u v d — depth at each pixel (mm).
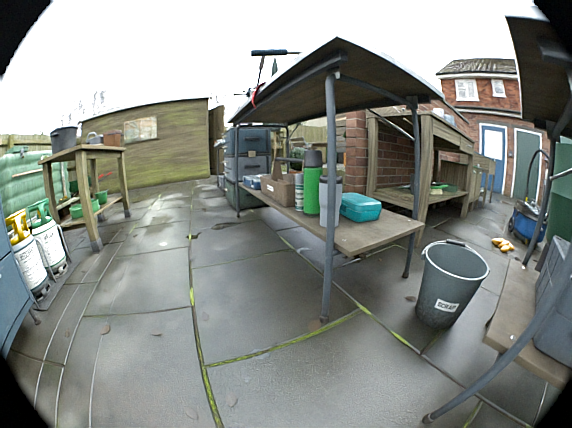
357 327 611
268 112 1278
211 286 836
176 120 3892
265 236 1386
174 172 4238
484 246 1045
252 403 348
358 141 1423
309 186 781
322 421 297
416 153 709
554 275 118
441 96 548
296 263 1048
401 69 436
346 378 420
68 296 507
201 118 4163
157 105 3540
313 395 376
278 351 529
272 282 888
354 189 1526
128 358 379
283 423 295
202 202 2361
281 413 324
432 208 2054
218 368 446
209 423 266
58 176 1579
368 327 603
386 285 824
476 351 360
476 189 1895
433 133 948
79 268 759
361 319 646
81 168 811
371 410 306
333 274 942
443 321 497
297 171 2678
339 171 1818
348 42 343
